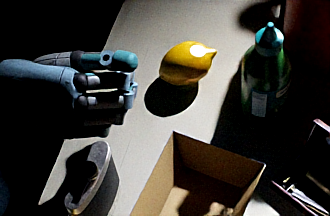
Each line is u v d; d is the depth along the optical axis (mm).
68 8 2352
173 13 1033
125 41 1012
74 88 798
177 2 1043
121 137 928
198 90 959
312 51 912
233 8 1029
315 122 835
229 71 971
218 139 916
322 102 934
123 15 1037
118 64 798
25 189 1285
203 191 878
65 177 903
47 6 2363
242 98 900
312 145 864
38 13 2350
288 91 876
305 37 892
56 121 819
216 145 912
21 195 1248
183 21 1023
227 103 944
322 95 940
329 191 845
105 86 813
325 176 867
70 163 913
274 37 791
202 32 1010
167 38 1009
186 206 869
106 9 2338
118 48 1006
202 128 927
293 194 851
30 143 1644
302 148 872
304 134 911
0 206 1200
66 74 800
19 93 821
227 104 943
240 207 838
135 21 1030
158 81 971
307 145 870
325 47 896
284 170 865
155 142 921
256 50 817
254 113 896
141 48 1003
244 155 901
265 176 884
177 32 1014
